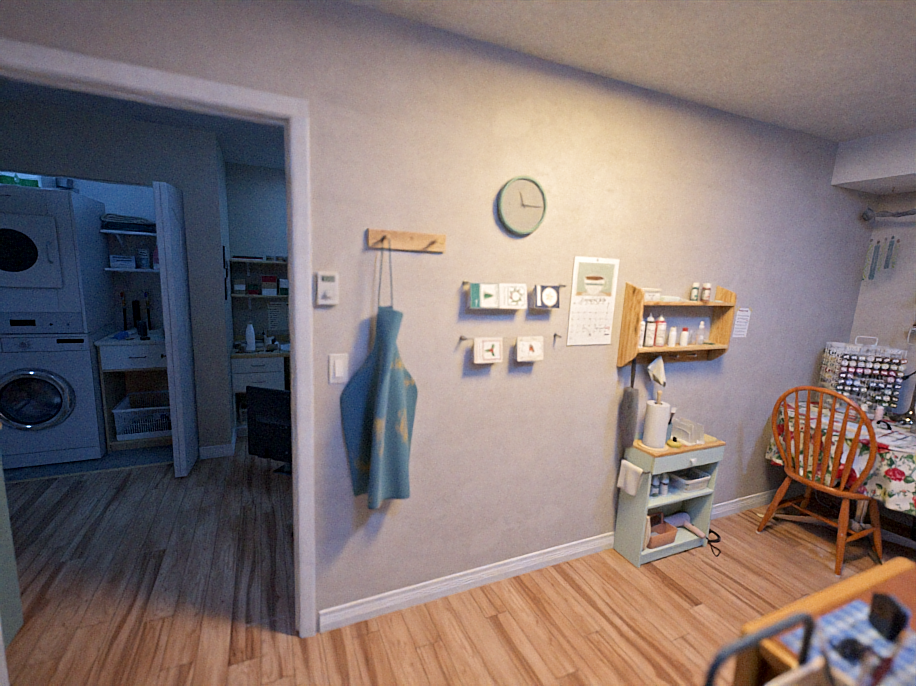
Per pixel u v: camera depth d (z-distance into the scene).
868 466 2.238
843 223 2.876
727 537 2.664
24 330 2.980
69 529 2.464
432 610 1.984
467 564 2.111
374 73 1.545
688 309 2.426
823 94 2.034
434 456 1.927
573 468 2.286
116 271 3.747
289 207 1.544
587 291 2.106
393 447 1.741
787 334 2.849
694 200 2.294
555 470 2.236
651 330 2.216
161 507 2.711
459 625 1.908
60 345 3.075
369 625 1.887
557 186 1.936
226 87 1.363
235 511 2.699
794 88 1.982
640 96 2.032
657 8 1.438
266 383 3.812
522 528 2.215
